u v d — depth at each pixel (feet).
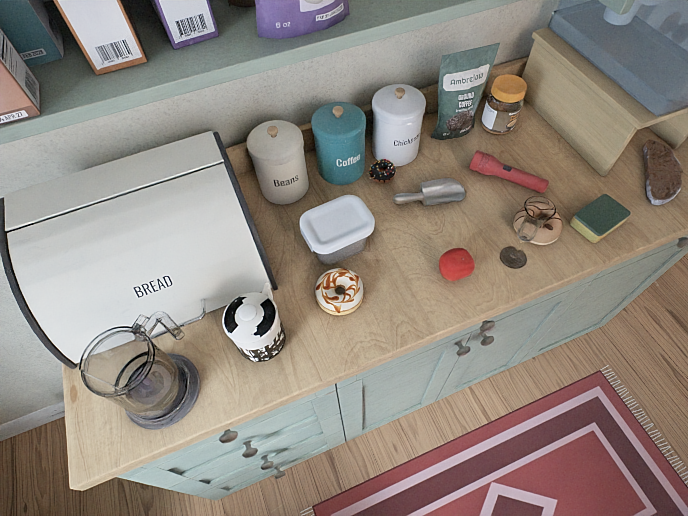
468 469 4.848
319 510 4.684
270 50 1.790
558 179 3.153
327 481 4.844
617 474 4.774
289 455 4.154
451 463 4.885
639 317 5.756
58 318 2.294
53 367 4.503
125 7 1.727
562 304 3.671
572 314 4.140
